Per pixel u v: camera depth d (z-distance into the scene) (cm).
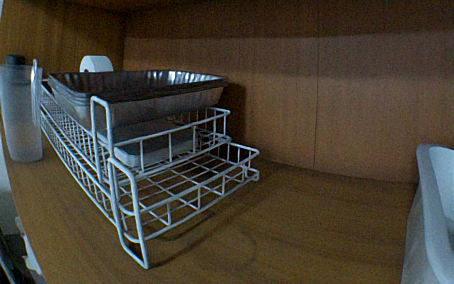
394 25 38.9
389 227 21.6
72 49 66.8
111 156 20.0
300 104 45.8
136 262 15.1
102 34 77.0
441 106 32.3
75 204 21.6
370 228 22.2
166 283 13.2
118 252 15.8
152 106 32.2
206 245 20.2
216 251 19.3
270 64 50.7
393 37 38.7
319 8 46.9
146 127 37.7
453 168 15.8
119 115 27.8
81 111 24.1
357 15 42.8
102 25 77.3
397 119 35.9
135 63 78.3
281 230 23.8
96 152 22.3
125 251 16.3
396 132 35.5
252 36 54.2
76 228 17.1
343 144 39.9
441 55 33.8
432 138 32.0
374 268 15.0
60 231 15.3
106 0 63.7
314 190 33.9
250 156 35.4
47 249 11.5
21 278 43.0
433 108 33.0
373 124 37.9
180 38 66.9
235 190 34.0
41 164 28.1
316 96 44.4
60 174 27.6
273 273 16.2
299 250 19.8
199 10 64.4
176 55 66.8
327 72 44.1
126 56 82.4
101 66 47.3
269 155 47.2
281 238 22.2
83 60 49.2
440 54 33.9
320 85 44.4
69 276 9.5
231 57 56.4
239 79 54.2
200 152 34.0
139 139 25.5
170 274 14.6
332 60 44.0
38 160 28.9
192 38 64.3
